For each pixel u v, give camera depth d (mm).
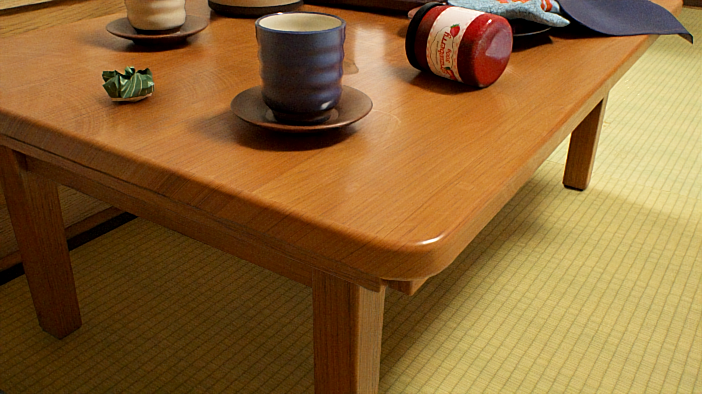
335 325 484
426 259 360
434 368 740
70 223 991
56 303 746
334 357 500
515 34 694
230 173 429
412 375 730
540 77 629
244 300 846
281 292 863
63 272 743
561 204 1096
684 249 976
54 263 729
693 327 814
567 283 893
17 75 605
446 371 736
